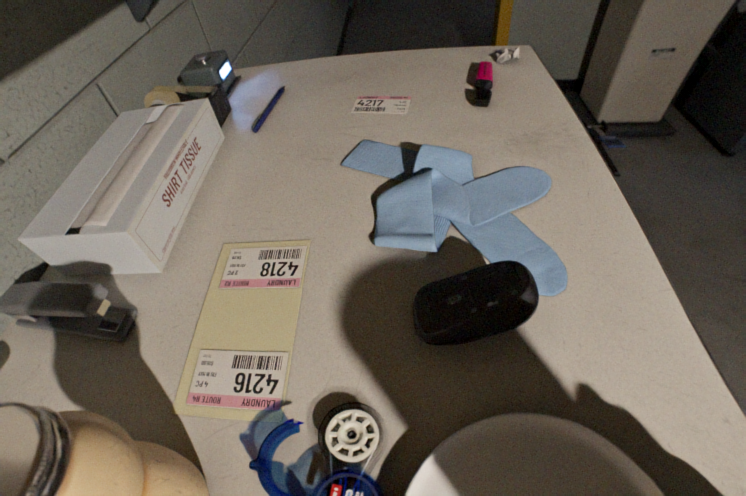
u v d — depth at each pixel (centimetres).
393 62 64.8
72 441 15.8
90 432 16.7
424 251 37.5
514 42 193.7
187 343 33.8
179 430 28.7
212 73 58.9
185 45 74.5
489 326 28.3
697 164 165.4
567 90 213.2
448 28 294.8
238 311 35.3
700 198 151.9
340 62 67.2
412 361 30.6
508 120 50.0
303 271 37.4
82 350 34.5
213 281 37.9
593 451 23.8
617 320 30.3
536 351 29.7
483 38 275.9
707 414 24.8
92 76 50.4
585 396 26.9
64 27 45.9
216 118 55.5
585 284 32.9
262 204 44.6
